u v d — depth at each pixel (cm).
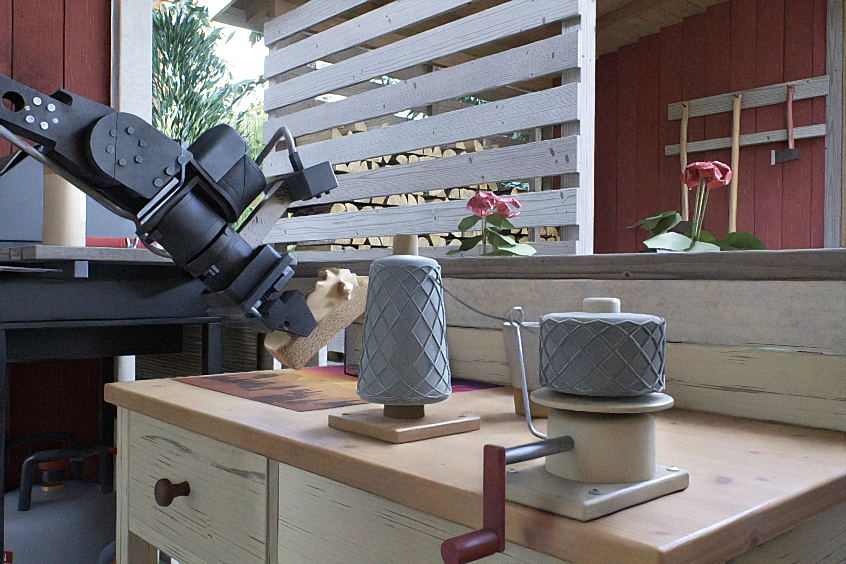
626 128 436.0
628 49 435.3
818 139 358.1
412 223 269.5
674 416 77.3
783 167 370.0
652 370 47.1
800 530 56.2
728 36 391.1
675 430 70.0
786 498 48.6
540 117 226.4
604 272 91.3
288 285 144.5
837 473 54.8
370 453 59.5
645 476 47.4
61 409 198.7
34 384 194.0
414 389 65.6
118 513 97.1
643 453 47.4
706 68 399.9
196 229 67.9
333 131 328.6
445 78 257.2
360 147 292.4
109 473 167.6
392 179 277.9
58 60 197.2
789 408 73.0
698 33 403.3
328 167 70.4
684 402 81.2
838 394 69.8
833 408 70.1
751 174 381.7
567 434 47.9
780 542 54.0
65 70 198.3
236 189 70.3
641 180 428.5
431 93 262.4
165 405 83.6
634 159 432.0
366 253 289.3
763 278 77.3
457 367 107.0
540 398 48.6
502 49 442.6
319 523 63.4
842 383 69.5
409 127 270.9
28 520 153.1
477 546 41.6
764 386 74.8
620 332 46.3
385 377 66.0
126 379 205.1
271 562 69.5
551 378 48.5
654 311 86.5
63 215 110.8
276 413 76.9
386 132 280.6
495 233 124.6
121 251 111.8
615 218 441.2
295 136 326.9
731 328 79.7
